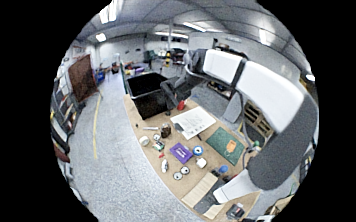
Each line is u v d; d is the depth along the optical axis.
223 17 1.684
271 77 0.052
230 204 0.221
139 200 0.574
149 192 0.700
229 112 1.718
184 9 1.582
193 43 2.687
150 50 7.015
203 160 0.401
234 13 1.003
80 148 0.681
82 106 1.536
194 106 0.776
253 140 1.442
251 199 0.206
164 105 0.626
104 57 4.123
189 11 1.716
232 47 1.888
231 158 0.433
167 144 0.478
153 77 0.810
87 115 1.333
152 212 0.485
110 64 5.128
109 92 2.272
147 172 0.902
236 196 0.106
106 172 0.686
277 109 0.051
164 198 0.677
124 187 0.643
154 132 0.527
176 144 0.465
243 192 0.092
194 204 0.234
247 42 1.395
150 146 0.452
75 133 0.808
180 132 0.543
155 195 0.687
